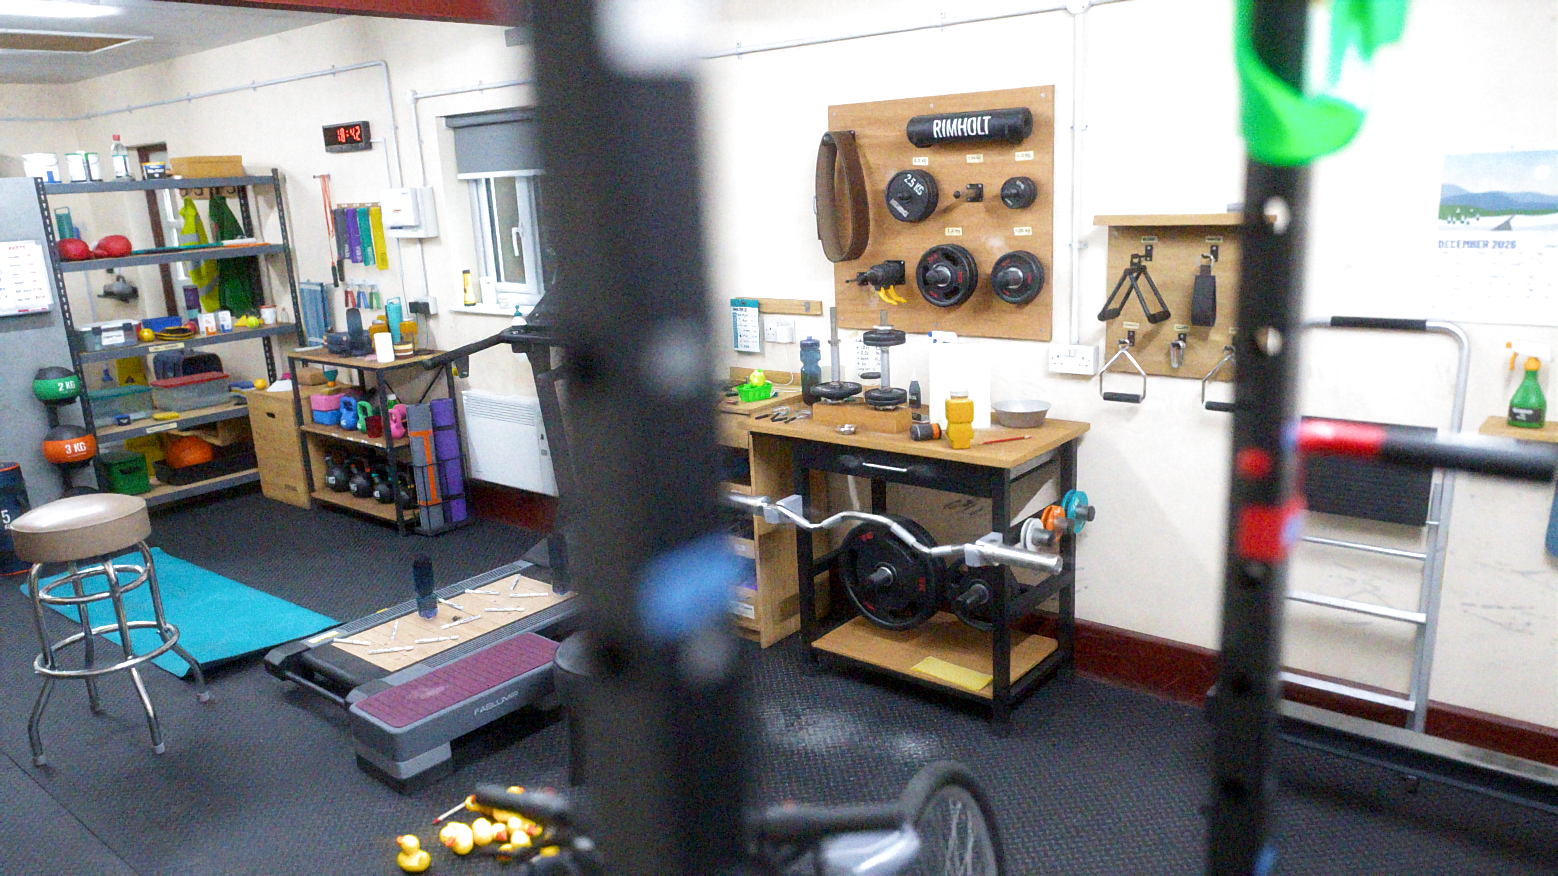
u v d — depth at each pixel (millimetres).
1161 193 3125
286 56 5942
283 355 6717
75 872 2837
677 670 395
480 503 5638
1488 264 2660
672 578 387
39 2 4669
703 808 416
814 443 3465
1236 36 890
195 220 6829
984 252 3503
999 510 3085
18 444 5311
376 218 5620
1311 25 885
